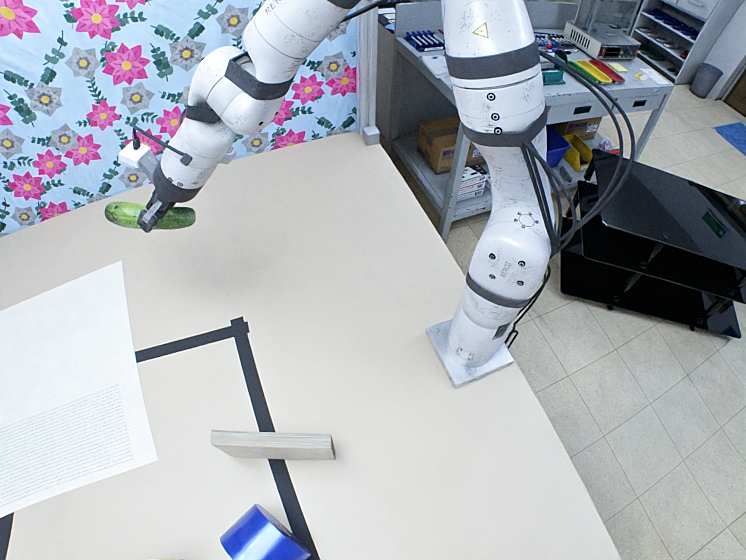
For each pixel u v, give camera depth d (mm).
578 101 1569
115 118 843
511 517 587
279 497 604
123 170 957
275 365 741
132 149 556
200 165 507
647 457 1402
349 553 556
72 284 828
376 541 568
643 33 3546
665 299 1781
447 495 612
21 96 696
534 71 348
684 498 1287
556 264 1980
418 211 974
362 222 949
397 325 796
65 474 587
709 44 3110
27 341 735
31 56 651
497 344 670
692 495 1291
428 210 2169
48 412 651
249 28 364
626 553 1186
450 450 657
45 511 547
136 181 999
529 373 1641
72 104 766
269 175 1040
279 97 425
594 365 1658
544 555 545
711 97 3359
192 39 785
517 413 694
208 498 594
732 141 2878
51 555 510
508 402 706
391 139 2189
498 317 584
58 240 905
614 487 1342
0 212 863
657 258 1597
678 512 1257
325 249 901
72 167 880
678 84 3435
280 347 762
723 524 1222
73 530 535
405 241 919
